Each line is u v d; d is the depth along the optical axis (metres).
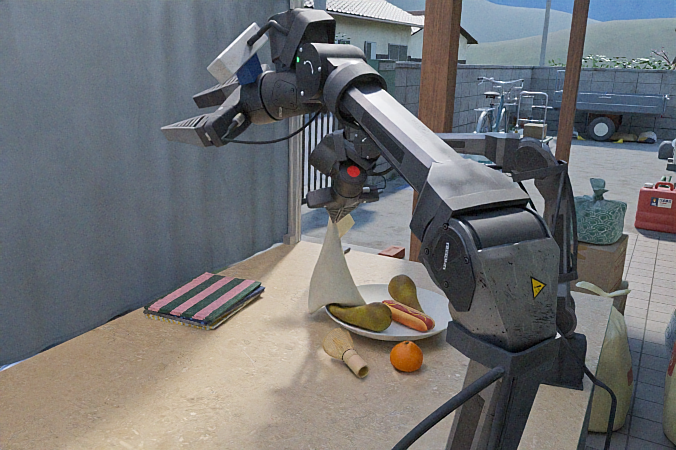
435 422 0.435
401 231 4.713
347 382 1.069
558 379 1.083
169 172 1.377
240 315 1.332
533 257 0.448
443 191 0.459
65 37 1.091
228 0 1.477
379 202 5.650
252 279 1.549
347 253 1.779
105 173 1.228
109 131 1.224
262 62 1.638
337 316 1.258
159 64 1.305
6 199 1.038
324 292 1.274
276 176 1.797
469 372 0.469
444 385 1.069
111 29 1.190
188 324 1.270
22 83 1.041
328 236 1.331
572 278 1.032
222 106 0.718
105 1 1.169
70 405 0.975
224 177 1.576
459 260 0.440
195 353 1.156
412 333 1.249
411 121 0.544
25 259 1.088
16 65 1.027
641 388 2.512
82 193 1.173
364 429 0.935
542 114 12.327
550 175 0.989
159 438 0.898
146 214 1.343
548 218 1.025
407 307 1.308
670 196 4.824
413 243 2.303
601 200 2.659
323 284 1.285
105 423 0.930
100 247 1.238
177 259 1.449
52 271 1.149
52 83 1.084
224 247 1.623
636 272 3.934
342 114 0.617
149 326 1.265
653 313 3.285
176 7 1.338
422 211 0.473
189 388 1.035
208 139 0.710
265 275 1.580
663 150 8.885
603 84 11.670
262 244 1.771
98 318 1.254
